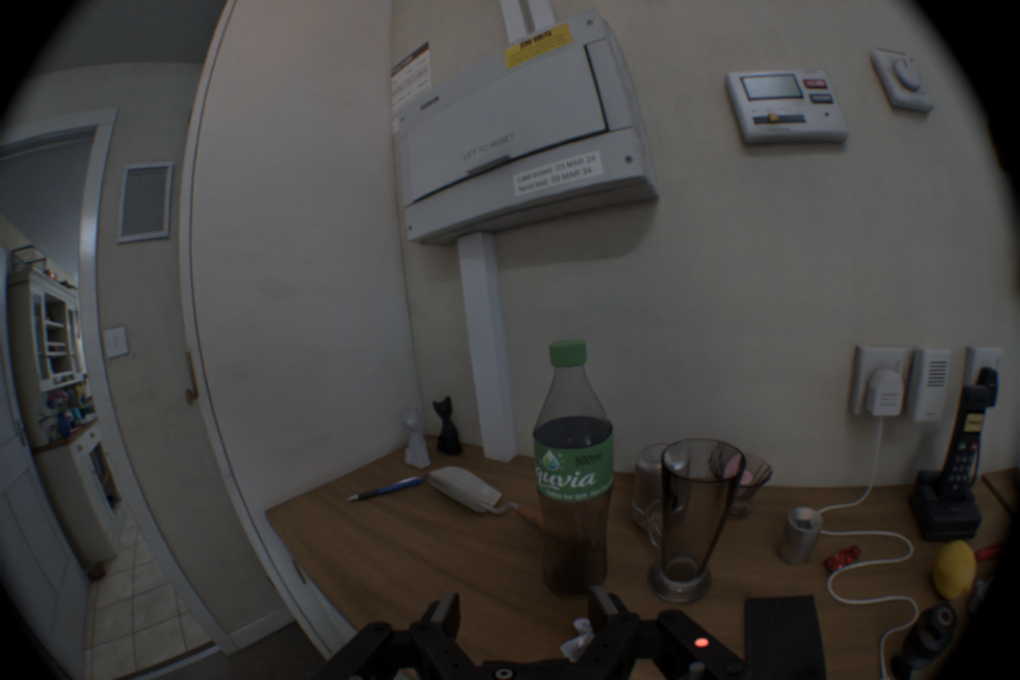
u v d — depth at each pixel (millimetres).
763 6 175
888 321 204
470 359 628
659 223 382
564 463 232
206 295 370
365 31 525
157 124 535
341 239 568
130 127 447
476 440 663
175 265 716
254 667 640
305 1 375
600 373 478
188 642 611
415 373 727
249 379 433
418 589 290
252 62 344
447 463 593
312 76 455
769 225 293
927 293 152
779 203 277
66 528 573
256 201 422
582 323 481
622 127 295
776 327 313
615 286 439
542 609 251
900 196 154
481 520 411
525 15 385
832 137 191
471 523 406
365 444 616
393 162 653
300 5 371
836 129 179
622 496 416
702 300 369
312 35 423
